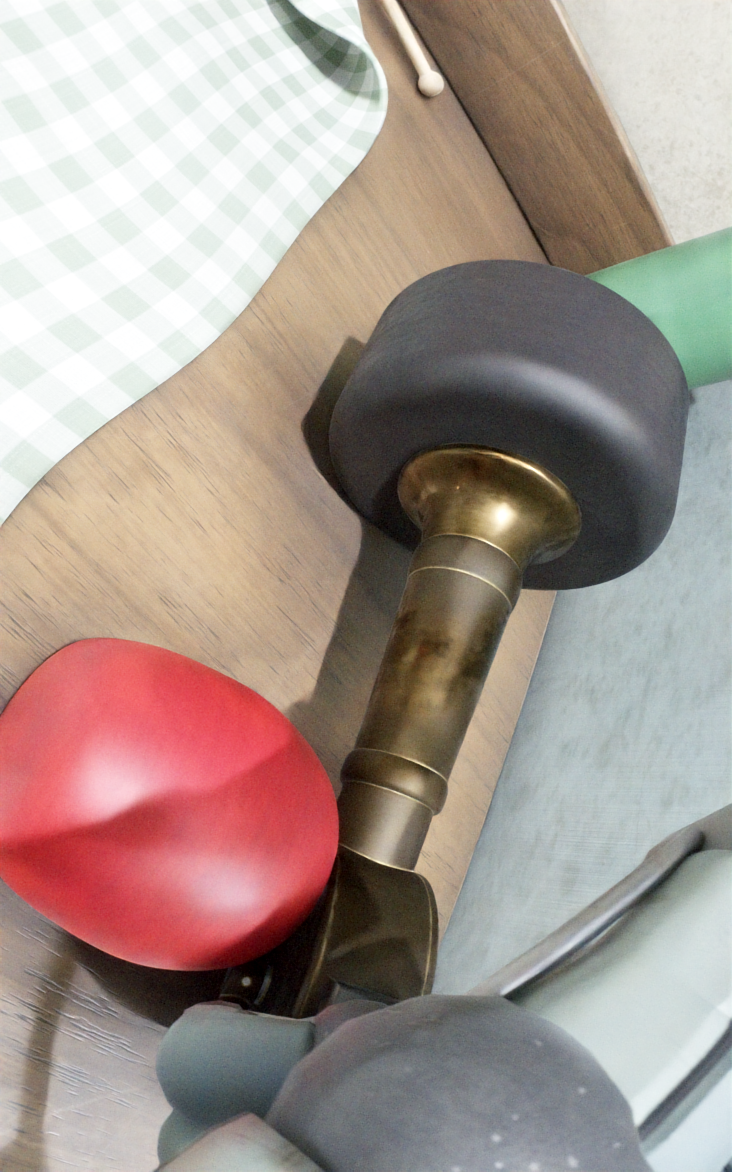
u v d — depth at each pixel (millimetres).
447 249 305
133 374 173
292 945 137
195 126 197
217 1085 63
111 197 173
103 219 170
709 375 276
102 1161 137
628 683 281
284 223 222
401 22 291
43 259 157
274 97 226
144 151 182
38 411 152
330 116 249
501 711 287
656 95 326
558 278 173
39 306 155
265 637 198
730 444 345
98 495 164
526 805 268
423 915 134
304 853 123
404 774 156
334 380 234
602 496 179
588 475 174
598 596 326
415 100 307
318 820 128
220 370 197
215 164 202
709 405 378
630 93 331
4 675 142
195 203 195
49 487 155
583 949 72
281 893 119
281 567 206
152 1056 152
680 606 293
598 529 192
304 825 124
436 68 331
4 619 143
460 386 165
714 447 351
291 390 218
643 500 175
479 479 181
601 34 314
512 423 168
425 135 308
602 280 285
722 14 286
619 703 277
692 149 339
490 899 247
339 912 127
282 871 119
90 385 163
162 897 107
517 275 174
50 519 154
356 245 254
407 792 155
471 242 324
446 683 165
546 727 290
